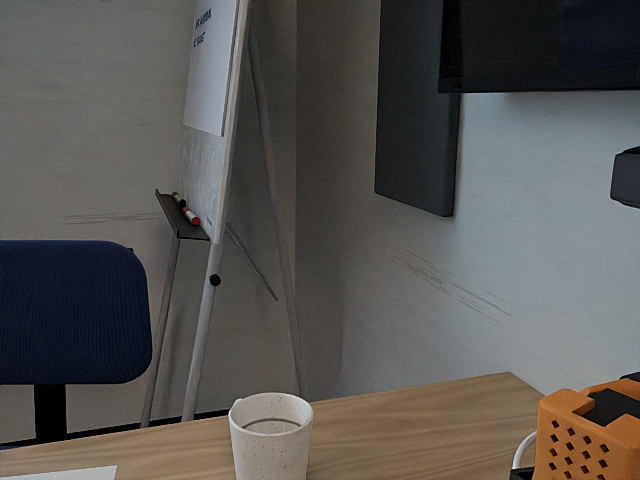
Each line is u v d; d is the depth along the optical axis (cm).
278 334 207.8
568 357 81.2
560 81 66.8
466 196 102.5
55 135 171.5
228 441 72.9
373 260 141.4
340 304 164.3
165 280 181.4
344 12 149.6
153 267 188.6
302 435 59.6
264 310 204.1
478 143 98.2
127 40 172.4
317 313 184.0
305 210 189.6
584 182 76.6
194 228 129.9
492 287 96.8
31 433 187.0
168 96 179.3
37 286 112.9
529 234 87.4
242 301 200.8
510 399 84.4
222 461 68.9
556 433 28.4
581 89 64.1
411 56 113.0
